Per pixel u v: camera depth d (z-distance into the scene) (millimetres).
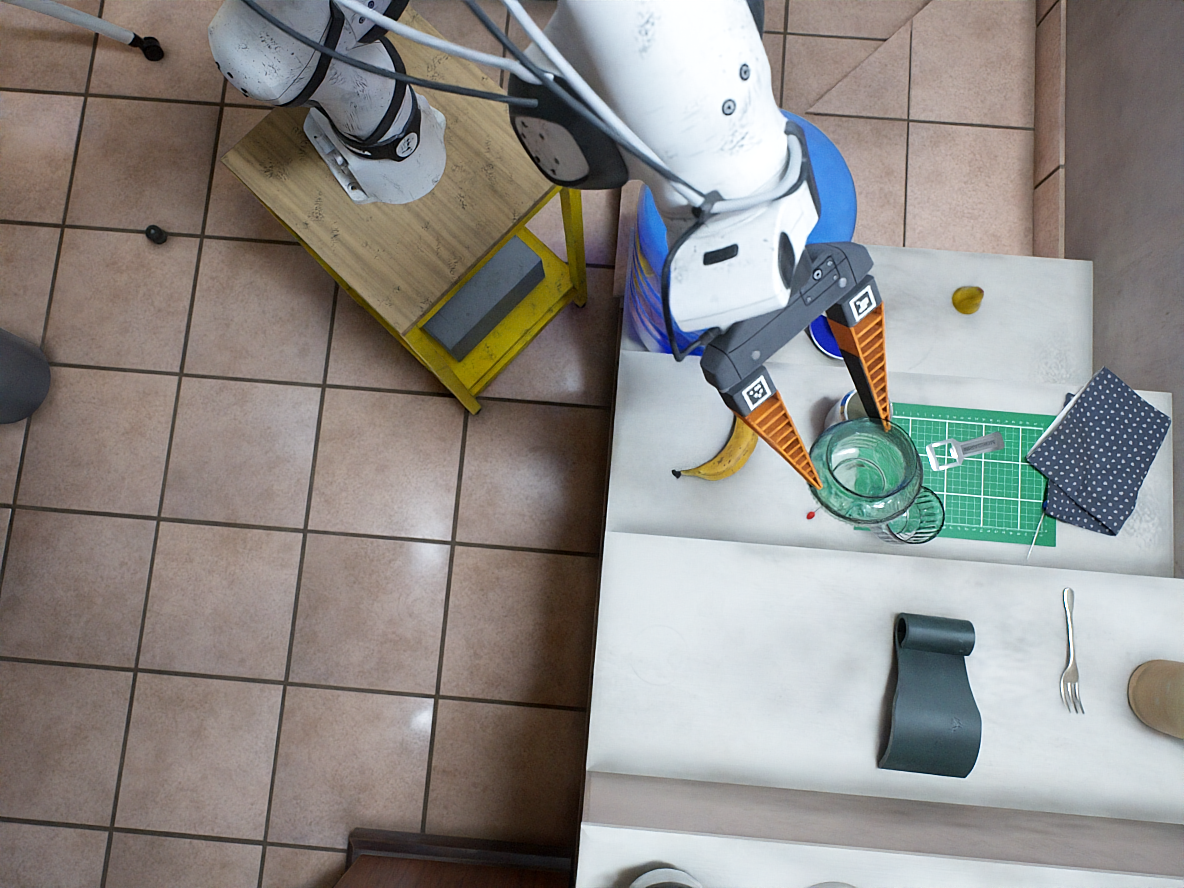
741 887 658
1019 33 1515
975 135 1490
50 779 1686
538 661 1704
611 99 403
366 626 1718
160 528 1752
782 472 1059
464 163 1157
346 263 1140
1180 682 773
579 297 1716
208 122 1874
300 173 1159
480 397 1782
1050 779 835
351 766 1681
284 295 1817
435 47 438
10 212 1852
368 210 1150
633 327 1271
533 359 1790
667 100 386
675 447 1065
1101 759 837
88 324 1814
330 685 1705
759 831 697
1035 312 1265
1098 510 1033
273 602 1728
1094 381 1061
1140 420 1049
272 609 1726
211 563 1740
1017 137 1488
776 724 846
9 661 1721
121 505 1760
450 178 1155
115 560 1744
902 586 863
